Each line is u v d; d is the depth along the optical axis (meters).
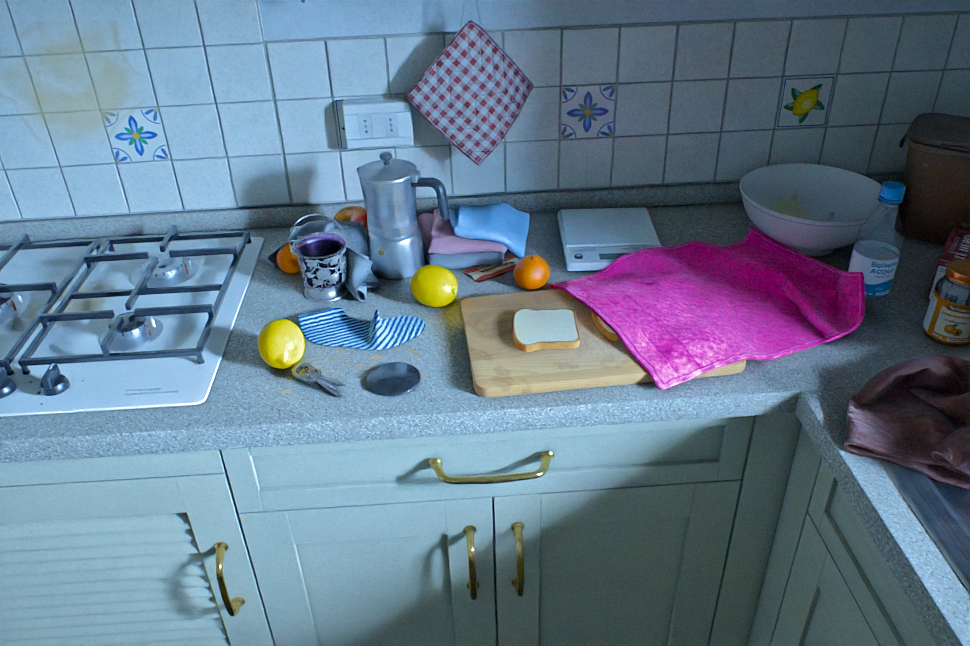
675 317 1.167
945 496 0.900
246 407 1.069
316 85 1.398
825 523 1.076
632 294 1.219
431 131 1.457
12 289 1.275
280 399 1.082
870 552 0.974
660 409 1.065
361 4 1.339
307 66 1.379
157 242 1.495
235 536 1.187
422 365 1.138
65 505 1.133
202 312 1.206
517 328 1.157
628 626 1.376
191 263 1.404
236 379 1.123
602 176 1.526
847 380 1.079
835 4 1.386
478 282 1.332
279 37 1.359
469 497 1.173
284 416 1.051
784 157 1.527
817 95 1.464
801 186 1.471
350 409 1.059
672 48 1.402
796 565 1.178
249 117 1.421
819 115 1.486
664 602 1.347
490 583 1.280
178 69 1.368
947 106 1.491
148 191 1.484
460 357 1.152
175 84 1.381
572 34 1.378
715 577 1.308
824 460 1.002
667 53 1.406
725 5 1.376
